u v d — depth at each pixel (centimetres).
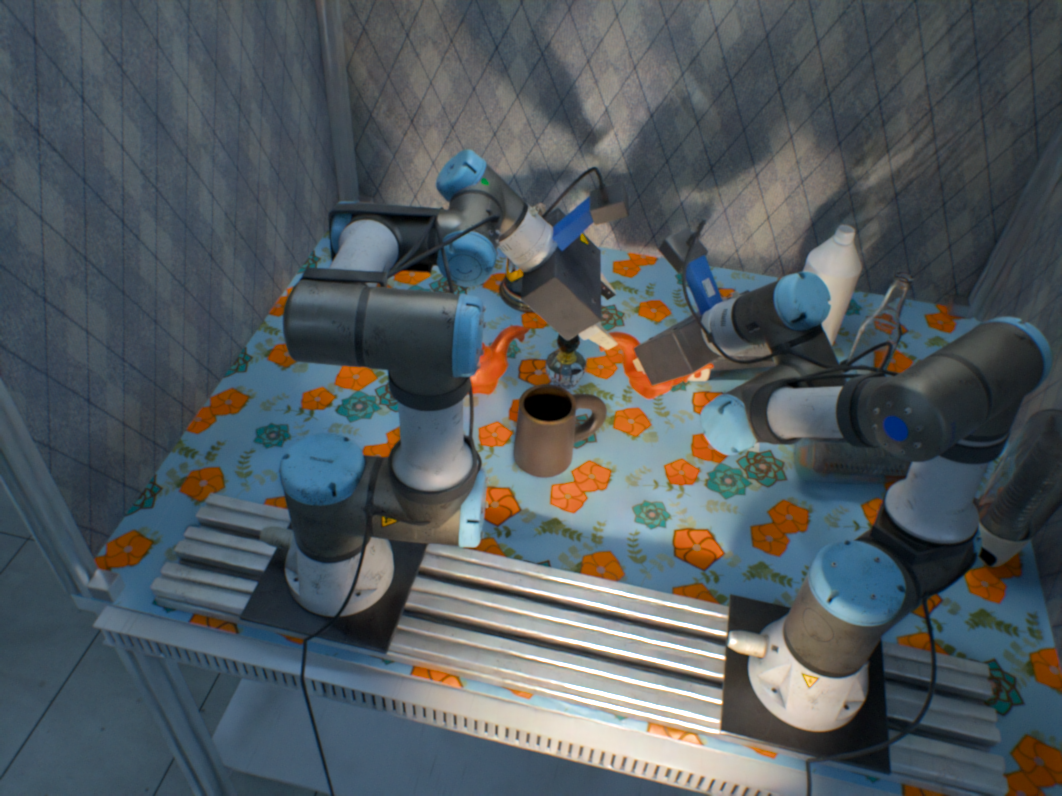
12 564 209.3
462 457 90.7
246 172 132.8
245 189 133.5
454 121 156.9
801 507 124.9
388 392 137.5
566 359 136.9
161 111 109.0
